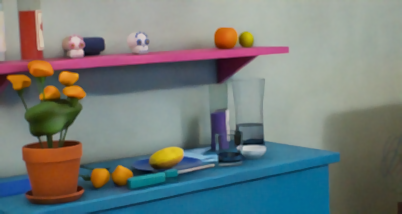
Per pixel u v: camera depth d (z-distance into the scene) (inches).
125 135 88.56
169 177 73.41
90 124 85.60
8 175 79.90
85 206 66.75
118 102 87.69
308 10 105.88
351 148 113.24
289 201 82.97
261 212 80.49
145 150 90.42
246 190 78.98
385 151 118.21
